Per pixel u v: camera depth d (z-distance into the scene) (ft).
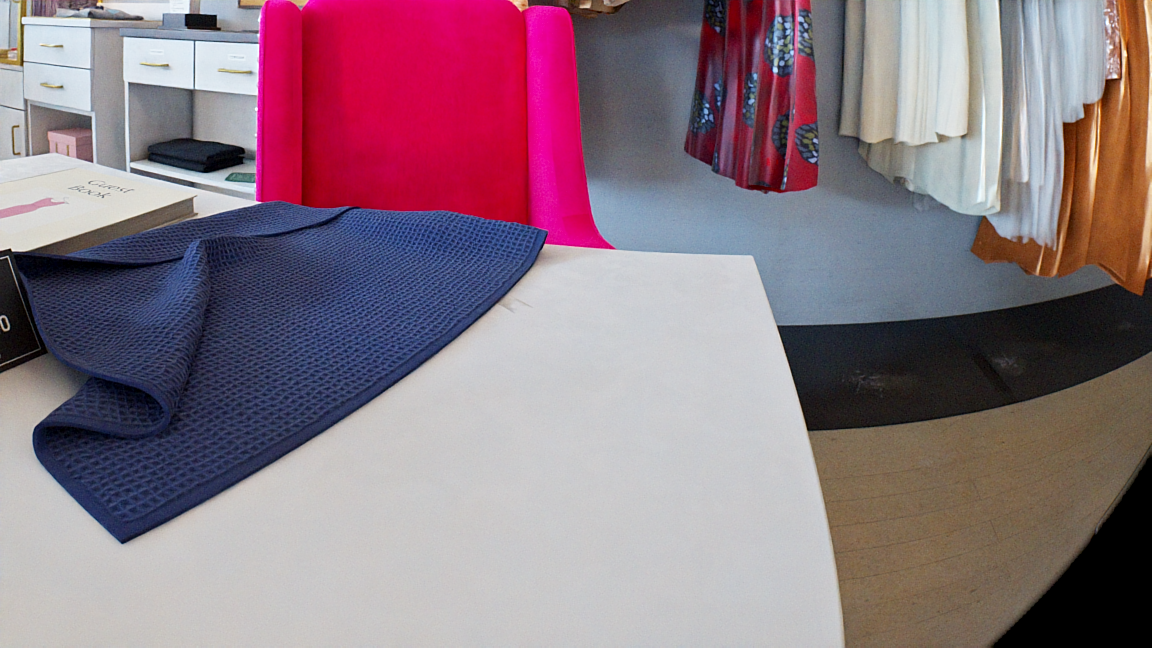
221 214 1.895
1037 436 2.064
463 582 0.521
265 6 3.590
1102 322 2.850
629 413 0.878
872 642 1.181
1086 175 3.017
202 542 0.560
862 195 5.094
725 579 0.455
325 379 1.005
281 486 0.701
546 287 1.472
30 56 7.573
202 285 1.272
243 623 0.430
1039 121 3.240
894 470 2.598
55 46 7.175
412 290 1.441
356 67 3.729
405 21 3.856
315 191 3.584
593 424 0.858
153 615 0.414
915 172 4.163
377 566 0.550
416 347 1.145
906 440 2.870
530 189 3.800
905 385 3.567
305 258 1.642
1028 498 1.511
